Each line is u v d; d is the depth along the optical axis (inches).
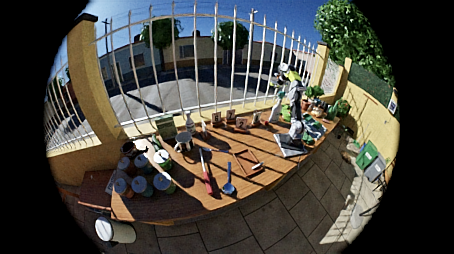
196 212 12.64
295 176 46.87
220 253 19.55
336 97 82.66
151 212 11.11
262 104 42.50
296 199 36.00
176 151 20.53
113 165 26.59
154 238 20.39
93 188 16.00
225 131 28.71
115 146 23.71
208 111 36.88
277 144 24.76
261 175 18.28
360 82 44.84
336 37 71.63
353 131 63.10
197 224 30.08
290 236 21.38
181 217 11.61
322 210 25.96
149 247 15.70
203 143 25.05
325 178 40.75
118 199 10.67
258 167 19.64
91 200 11.68
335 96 83.78
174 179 17.13
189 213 12.36
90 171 20.77
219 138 26.55
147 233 21.25
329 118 35.02
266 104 42.70
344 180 33.87
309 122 32.51
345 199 23.34
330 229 14.53
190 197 14.69
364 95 43.25
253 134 27.86
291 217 29.11
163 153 17.91
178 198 14.25
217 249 21.11
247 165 20.14
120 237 10.14
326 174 42.71
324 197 31.46
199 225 29.80
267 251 18.13
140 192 11.30
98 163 22.55
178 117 33.65
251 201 39.06
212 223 30.97
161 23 189.93
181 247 20.10
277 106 28.87
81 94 11.00
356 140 59.10
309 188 38.95
